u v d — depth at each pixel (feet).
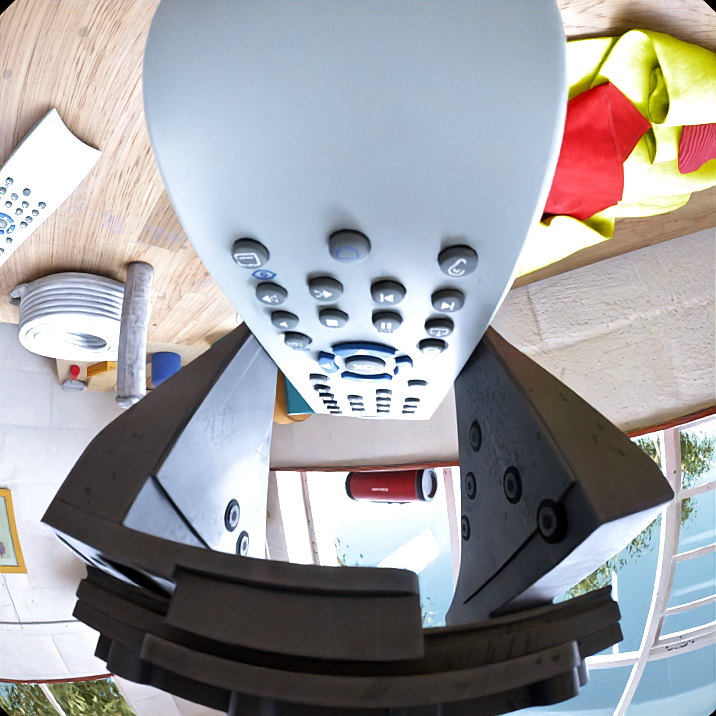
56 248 0.601
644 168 0.445
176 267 0.902
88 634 1.772
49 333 0.725
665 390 0.994
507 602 0.173
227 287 0.188
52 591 1.702
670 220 0.789
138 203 0.585
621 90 0.322
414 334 0.230
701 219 0.725
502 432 0.209
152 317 1.215
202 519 0.171
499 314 1.577
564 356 1.350
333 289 0.177
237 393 0.231
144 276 0.817
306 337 0.249
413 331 0.225
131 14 0.164
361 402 0.422
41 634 1.252
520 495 0.176
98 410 2.970
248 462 0.252
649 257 1.052
